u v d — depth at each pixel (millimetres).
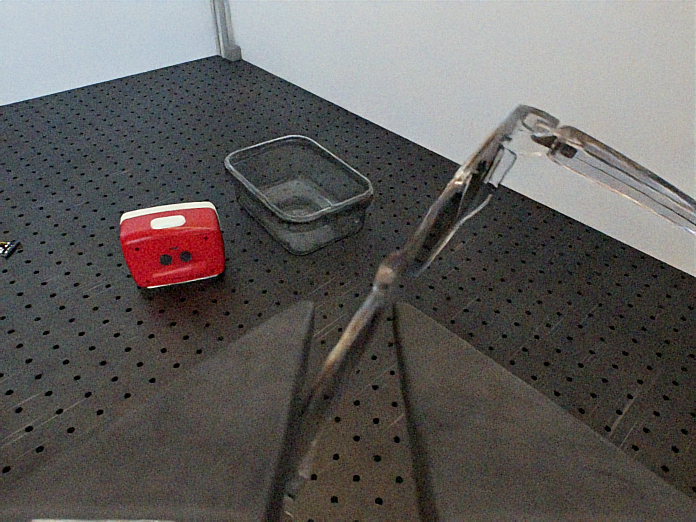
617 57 564
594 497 67
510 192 740
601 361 506
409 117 829
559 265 617
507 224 678
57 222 637
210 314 530
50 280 558
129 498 66
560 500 67
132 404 445
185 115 884
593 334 533
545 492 68
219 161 770
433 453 77
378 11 776
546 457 75
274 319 127
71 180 711
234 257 601
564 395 473
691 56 514
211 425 82
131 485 68
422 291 571
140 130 834
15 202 665
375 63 829
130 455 75
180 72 1033
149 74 1017
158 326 514
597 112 606
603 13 554
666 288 594
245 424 83
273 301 549
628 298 578
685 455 432
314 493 393
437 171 777
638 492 68
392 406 465
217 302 544
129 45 978
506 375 100
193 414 85
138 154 775
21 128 820
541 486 69
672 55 526
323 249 620
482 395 92
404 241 640
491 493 68
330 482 400
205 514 64
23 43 855
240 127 859
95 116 865
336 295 560
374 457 420
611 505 66
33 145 780
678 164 568
